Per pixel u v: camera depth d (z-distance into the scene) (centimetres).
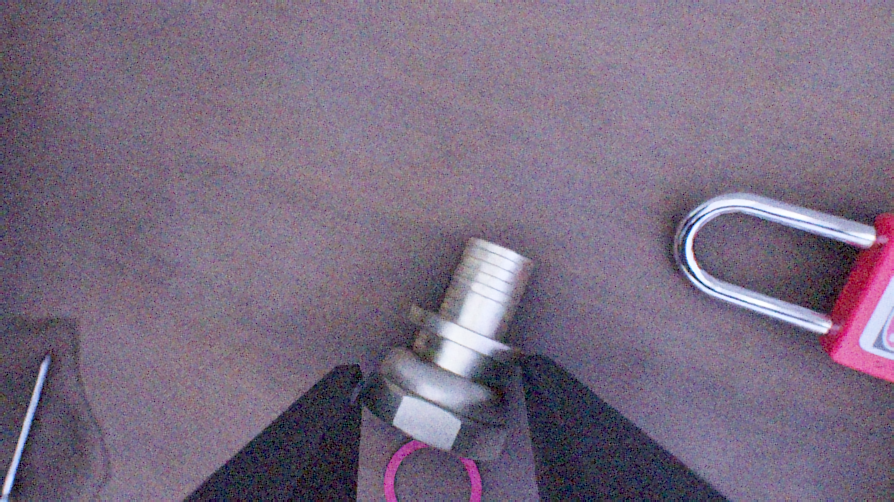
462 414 14.7
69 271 20.0
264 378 19.0
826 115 17.3
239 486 9.5
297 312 19.0
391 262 18.7
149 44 20.0
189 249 19.5
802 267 17.2
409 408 14.6
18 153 20.4
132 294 19.7
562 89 18.3
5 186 20.5
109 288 19.8
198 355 19.3
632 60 18.1
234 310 19.3
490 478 18.1
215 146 19.6
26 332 20.1
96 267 19.9
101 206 20.0
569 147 18.2
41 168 20.3
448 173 18.6
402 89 18.9
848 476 16.9
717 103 17.7
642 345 17.7
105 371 19.7
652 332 17.7
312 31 19.3
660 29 18.0
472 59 18.7
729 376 17.4
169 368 19.4
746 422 17.3
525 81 18.4
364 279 18.8
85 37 20.3
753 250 17.4
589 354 17.9
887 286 14.4
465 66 18.7
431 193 18.6
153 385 19.5
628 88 18.1
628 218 17.9
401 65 18.9
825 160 17.3
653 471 9.3
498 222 18.4
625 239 17.9
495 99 18.5
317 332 18.9
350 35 19.2
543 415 13.6
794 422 17.1
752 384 17.3
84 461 19.7
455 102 18.7
